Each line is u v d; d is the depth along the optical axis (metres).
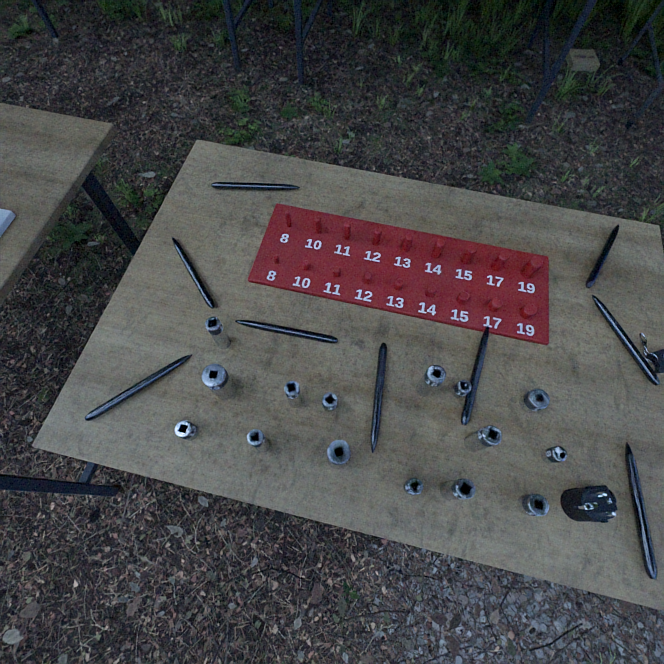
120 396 0.485
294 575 1.064
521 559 0.430
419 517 0.446
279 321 0.546
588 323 0.555
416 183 0.660
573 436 0.488
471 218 0.631
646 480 0.468
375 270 0.576
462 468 0.469
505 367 0.524
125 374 0.510
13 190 0.636
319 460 0.470
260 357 0.523
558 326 0.552
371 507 0.449
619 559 0.432
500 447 0.480
